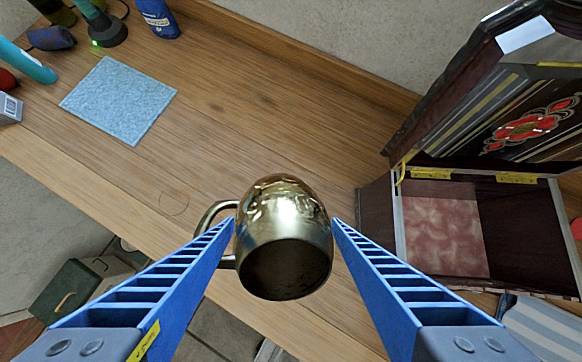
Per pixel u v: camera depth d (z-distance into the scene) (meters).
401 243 0.289
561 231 0.292
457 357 0.053
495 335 0.060
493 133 0.208
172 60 0.577
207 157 0.499
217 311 1.212
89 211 0.467
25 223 0.857
